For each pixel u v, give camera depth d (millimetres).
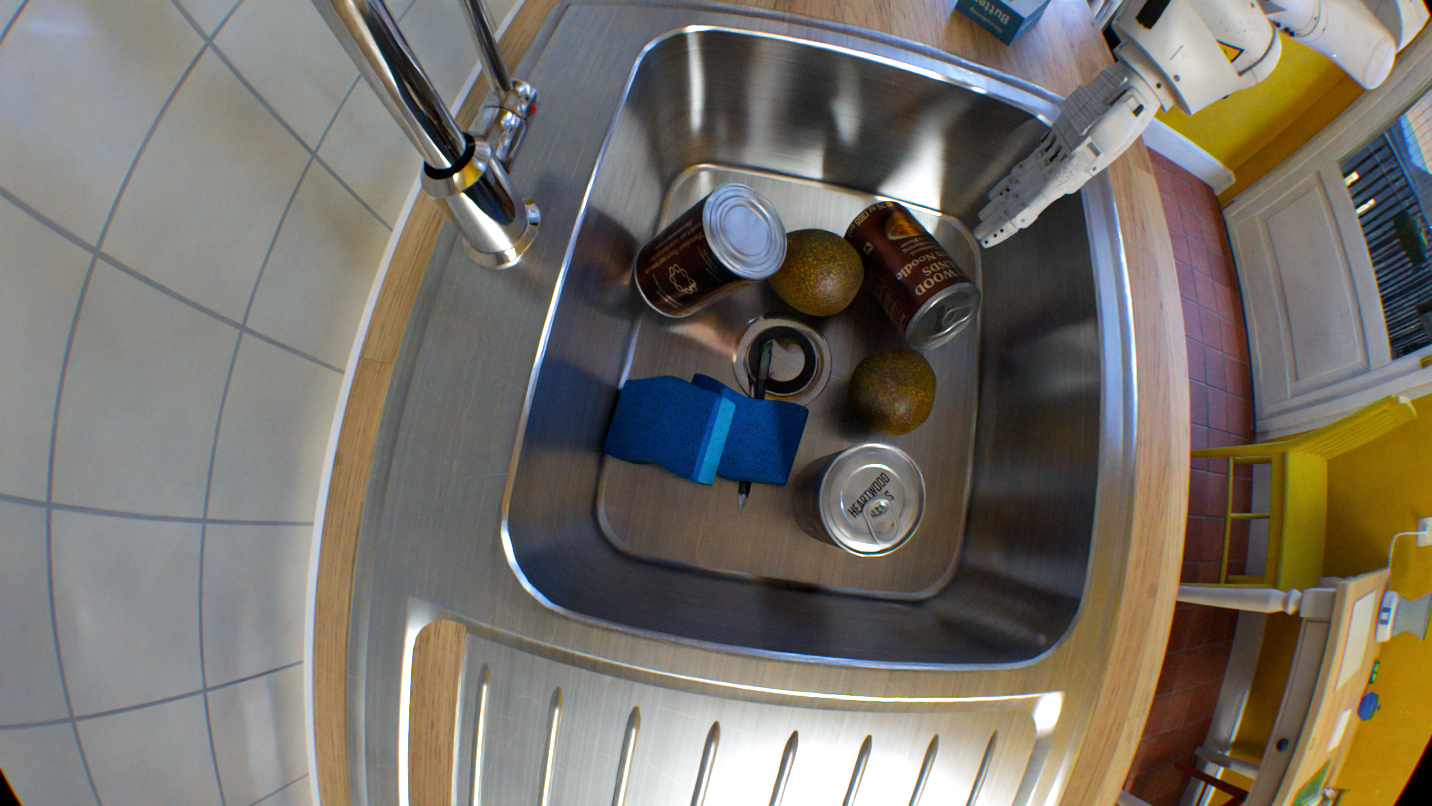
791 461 396
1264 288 1147
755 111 422
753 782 230
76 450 80
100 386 94
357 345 280
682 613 290
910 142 412
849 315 467
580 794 226
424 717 231
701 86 402
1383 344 495
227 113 134
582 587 296
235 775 136
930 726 235
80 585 71
